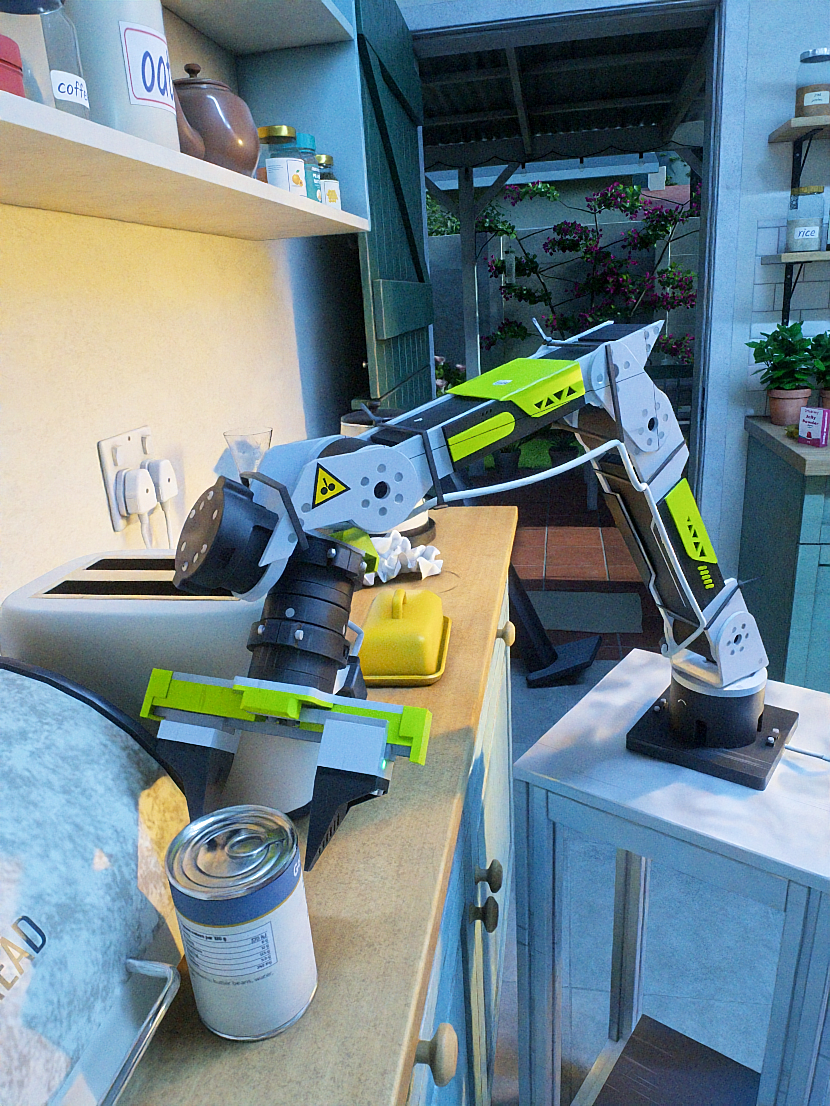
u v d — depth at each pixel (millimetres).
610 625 3016
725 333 2210
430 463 496
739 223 2121
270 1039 427
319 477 455
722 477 2348
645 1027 1105
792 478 1862
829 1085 1240
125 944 426
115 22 651
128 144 583
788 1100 691
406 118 1986
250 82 1281
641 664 974
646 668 963
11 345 770
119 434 955
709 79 2154
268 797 590
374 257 1560
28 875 396
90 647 570
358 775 440
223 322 1263
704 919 1600
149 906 453
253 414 1389
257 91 1284
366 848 577
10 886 385
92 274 905
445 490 2556
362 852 573
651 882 1712
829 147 2020
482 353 7346
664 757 772
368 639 816
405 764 679
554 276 7000
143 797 484
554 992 883
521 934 853
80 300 882
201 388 1186
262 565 450
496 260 6565
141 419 1015
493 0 2037
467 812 855
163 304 1070
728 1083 1015
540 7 2023
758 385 2248
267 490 499
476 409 508
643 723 815
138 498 940
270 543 450
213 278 1225
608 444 566
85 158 574
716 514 2388
